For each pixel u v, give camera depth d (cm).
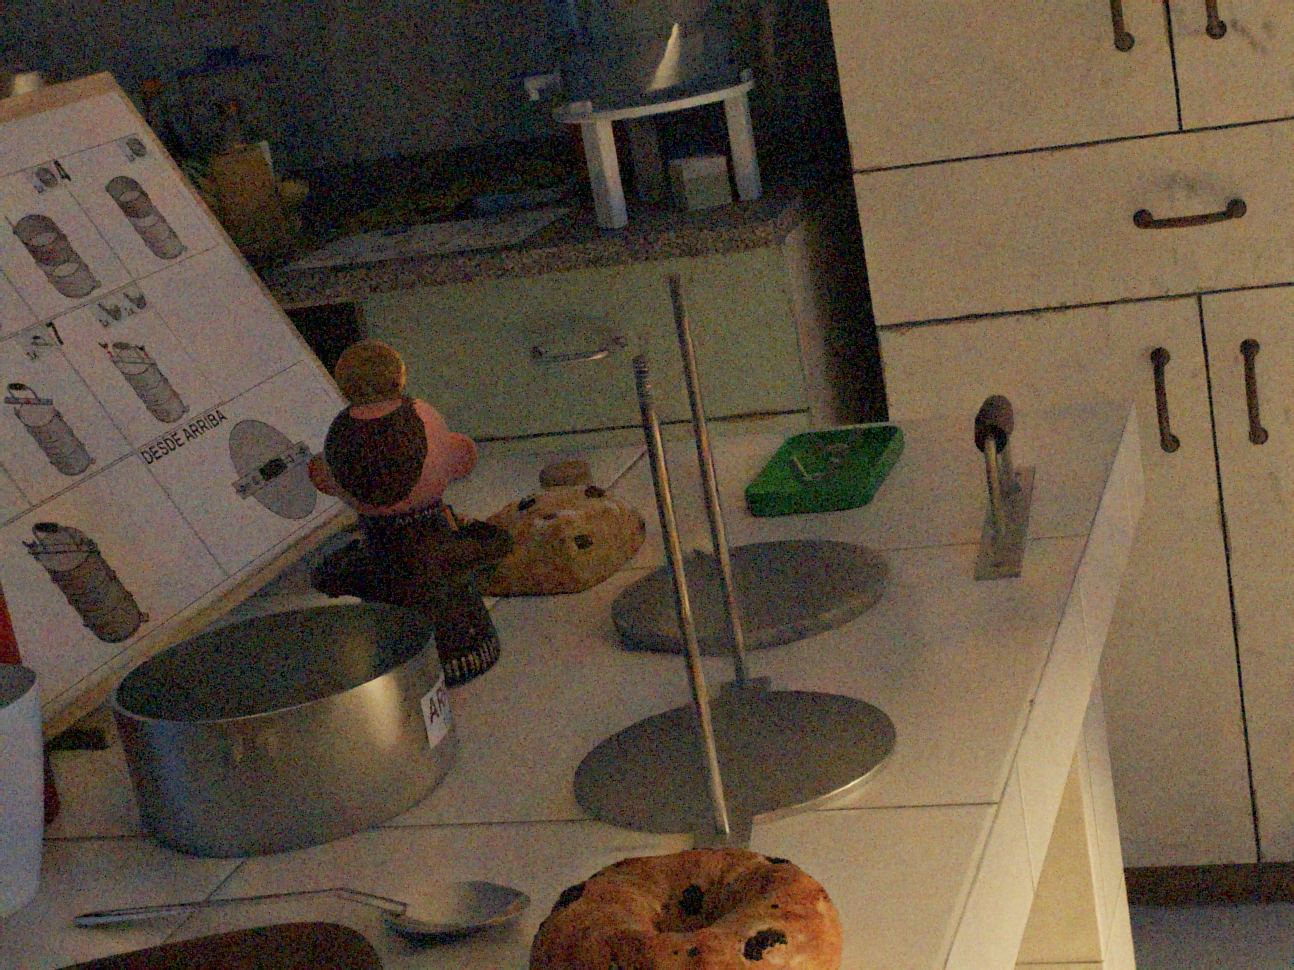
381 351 106.6
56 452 118.1
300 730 91.2
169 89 313.1
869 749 91.8
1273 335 243.1
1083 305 248.5
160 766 92.7
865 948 76.7
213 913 88.1
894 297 252.9
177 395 128.7
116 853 95.5
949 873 80.9
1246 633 253.6
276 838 92.1
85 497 118.1
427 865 89.1
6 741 88.4
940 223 249.1
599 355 253.6
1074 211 244.8
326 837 92.9
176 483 124.5
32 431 117.5
